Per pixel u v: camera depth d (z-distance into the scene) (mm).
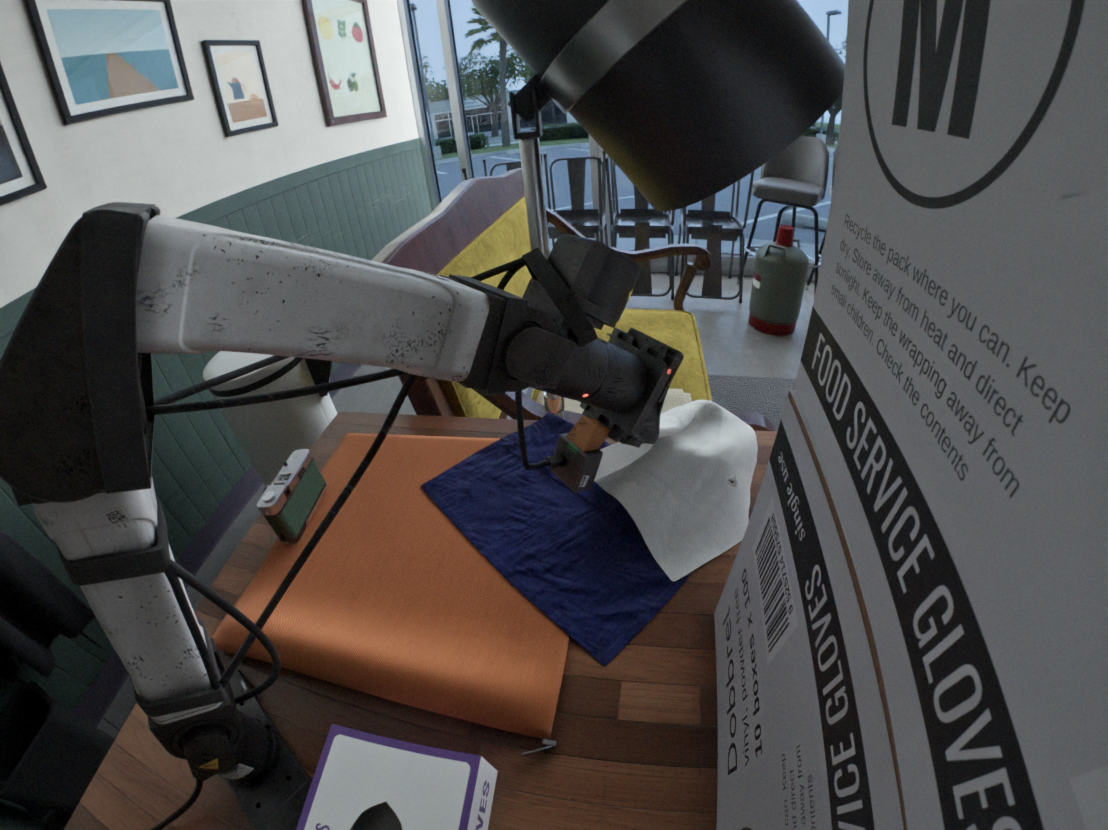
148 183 1079
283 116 1616
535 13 334
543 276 316
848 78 143
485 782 282
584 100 402
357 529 546
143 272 134
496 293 267
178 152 1162
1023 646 62
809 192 2137
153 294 140
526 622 431
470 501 569
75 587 912
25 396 109
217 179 1359
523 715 343
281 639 388
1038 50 50
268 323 187
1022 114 60
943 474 104
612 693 367
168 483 1290
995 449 82
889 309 138
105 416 134
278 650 382
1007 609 70
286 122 1644
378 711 363
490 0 347
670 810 279
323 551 519
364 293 213
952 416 101
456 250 967
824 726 150
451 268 922
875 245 145
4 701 637
